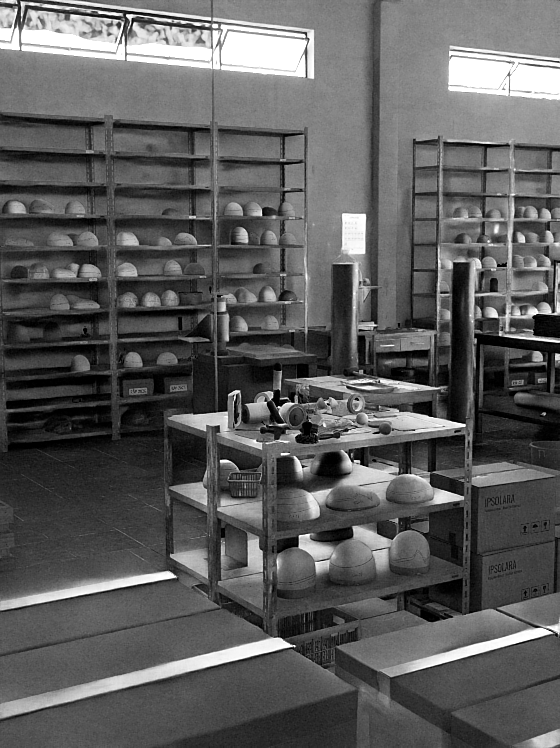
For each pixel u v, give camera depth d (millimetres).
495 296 12562
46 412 9784
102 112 9757
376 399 6812
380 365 11620
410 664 2536
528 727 2225
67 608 1966
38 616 1925
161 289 10262
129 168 9954
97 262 9887
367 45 11216
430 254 11974
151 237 10148
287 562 4163
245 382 8235
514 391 12472
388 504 4398
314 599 4170
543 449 7017
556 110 12750
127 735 1467
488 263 11789
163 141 10106
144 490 7653
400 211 11685
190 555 4747
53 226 9628
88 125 9587
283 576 4159
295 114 10843
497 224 12455
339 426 4435
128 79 9855
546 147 12377
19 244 8958
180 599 2012
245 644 1790
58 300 9176
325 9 10896
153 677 1647
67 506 7208
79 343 9297
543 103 12627
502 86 12601
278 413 4071
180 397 10498
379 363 11609
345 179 11254
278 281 10952
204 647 1778
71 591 2045
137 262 10099
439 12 11668
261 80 10593
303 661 1718
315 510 4173
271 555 3990
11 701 1566
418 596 5009
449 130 11923
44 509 7131
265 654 1742
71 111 9602
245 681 1642
